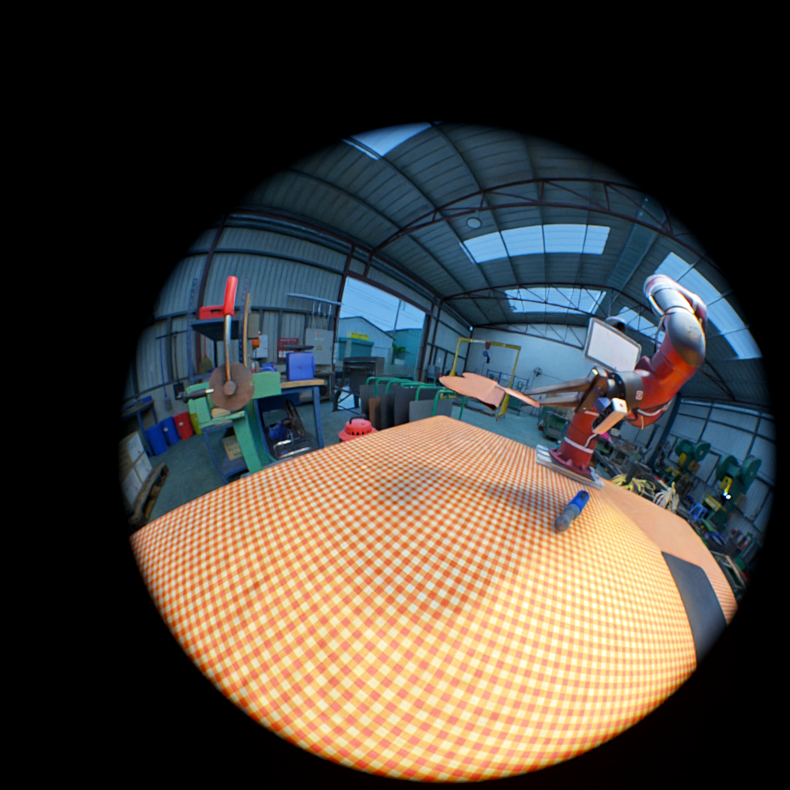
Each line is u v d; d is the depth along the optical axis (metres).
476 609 0.145
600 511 0.351
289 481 0.252
